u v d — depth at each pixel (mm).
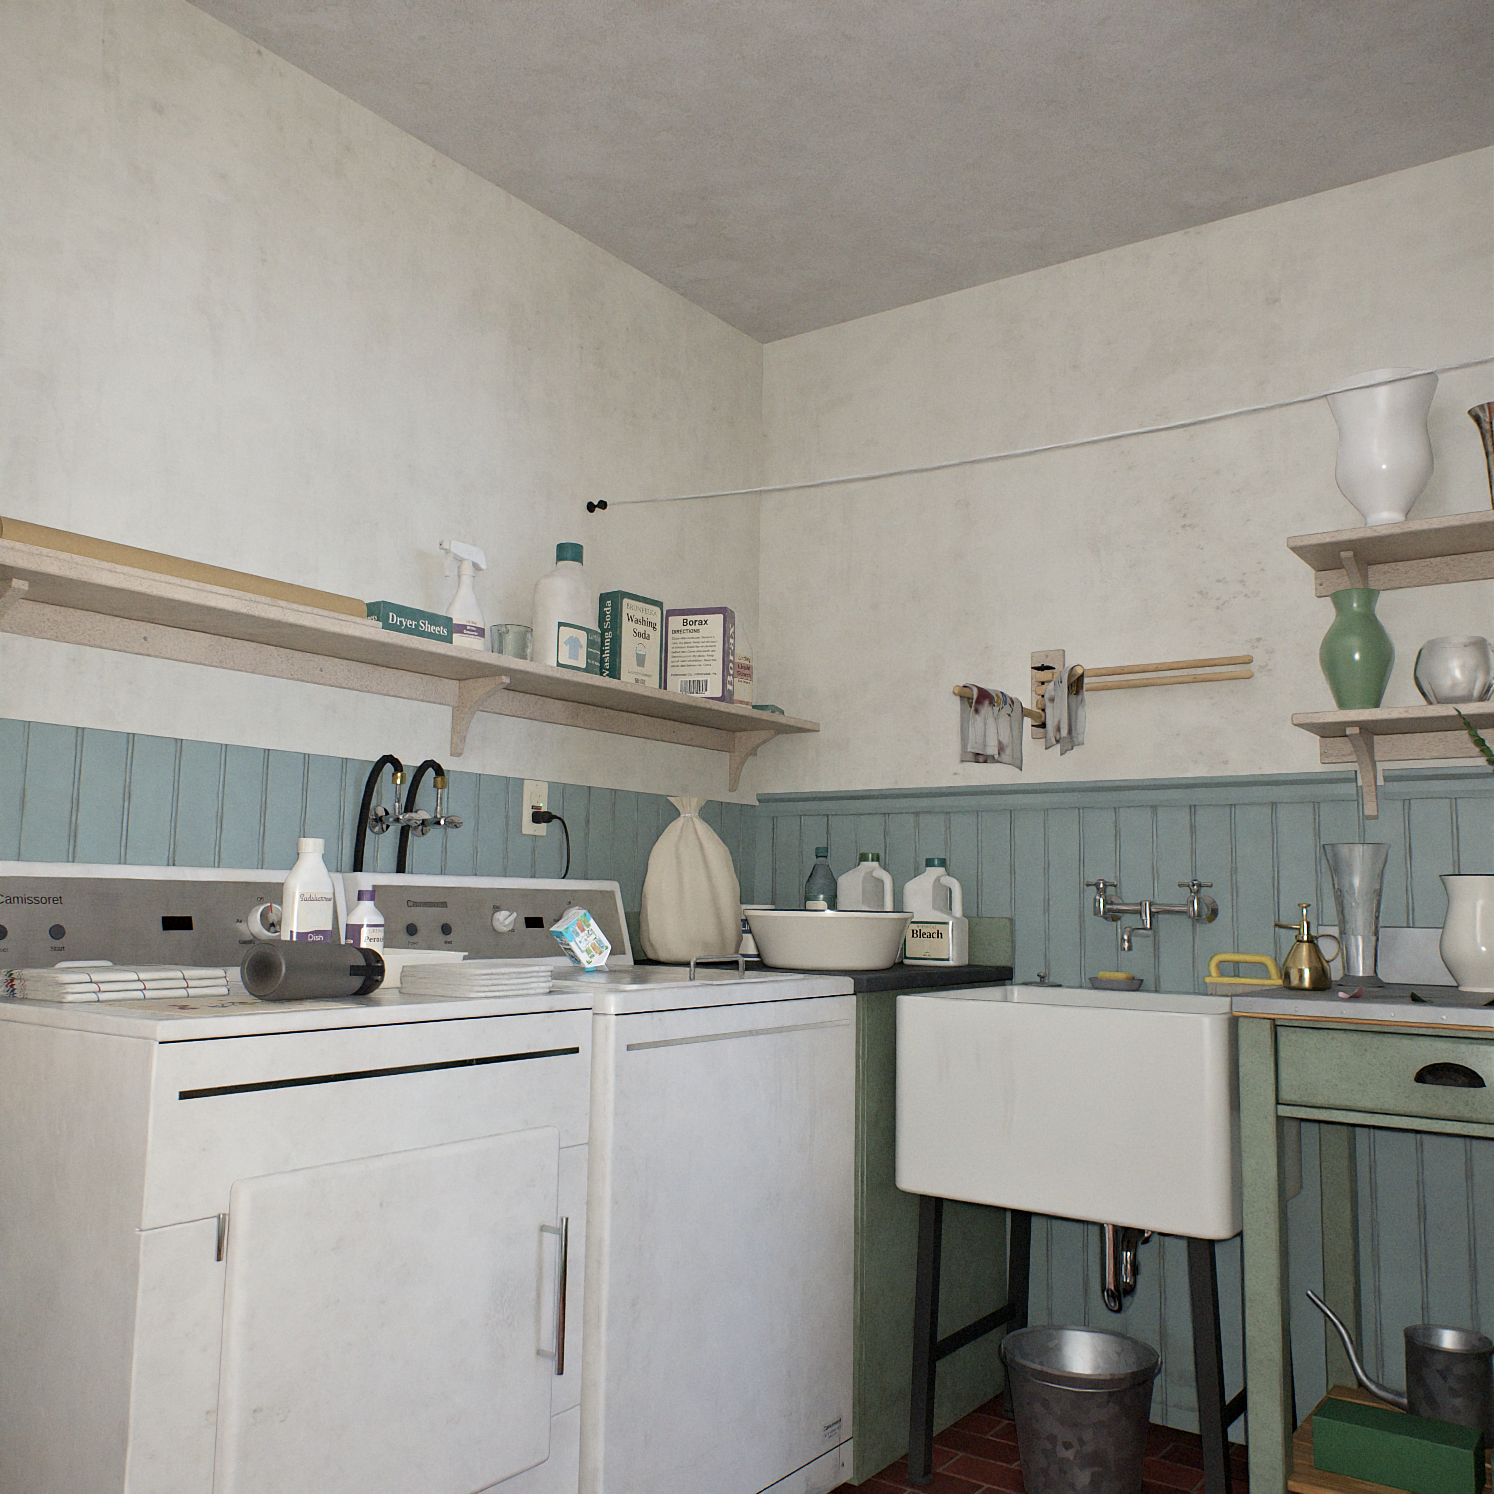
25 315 2051
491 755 2783
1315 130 2625
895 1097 2554
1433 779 2598
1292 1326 2656
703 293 3376
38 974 1669
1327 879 2703
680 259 3199
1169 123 2610
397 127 2667
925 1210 2527
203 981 1787
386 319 2619
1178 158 2731
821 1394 2357
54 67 2108
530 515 2913
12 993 1722
